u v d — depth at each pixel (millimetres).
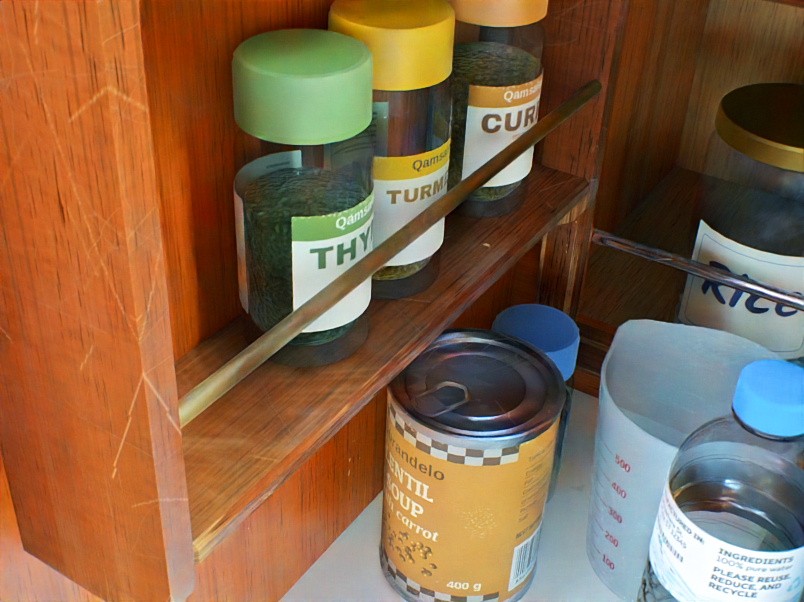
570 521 539
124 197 216
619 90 660
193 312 357
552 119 415
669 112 774
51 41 204
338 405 338
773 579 364
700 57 789
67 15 198
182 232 337
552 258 572
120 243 223
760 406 344
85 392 259
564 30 445
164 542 273
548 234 567
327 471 487
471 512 448
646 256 570
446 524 454
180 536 278
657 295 688
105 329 241
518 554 474
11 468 302
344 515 521
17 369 273
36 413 278
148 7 291
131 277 226
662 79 731
